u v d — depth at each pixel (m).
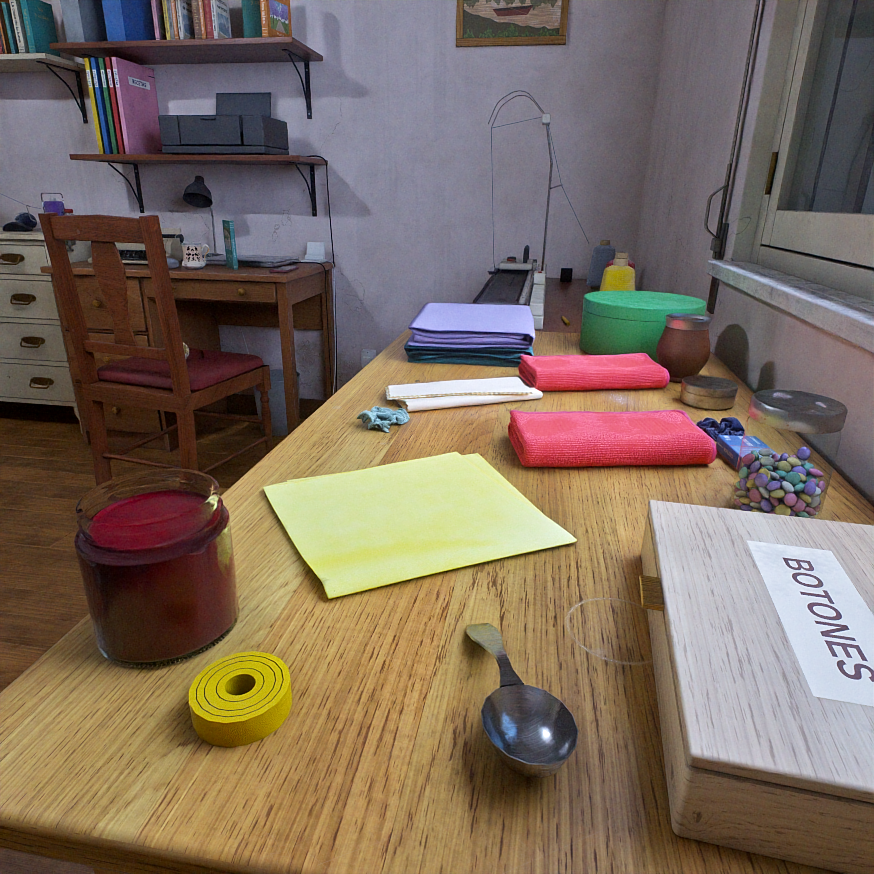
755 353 1.029
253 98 2.543
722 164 1.319
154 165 2.744
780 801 0.252
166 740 0.316
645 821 0.278
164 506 0.391
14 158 2.842
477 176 2.533
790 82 1.060
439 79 2.433
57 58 2.459
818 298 0.753
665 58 2.153
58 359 2.689
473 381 0.892
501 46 2.358
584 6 2.270
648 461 0.640
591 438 0.637
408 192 2.601
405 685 0.354
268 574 0.455
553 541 0.494
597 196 2.483
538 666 0.370
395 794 0.289
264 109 2.540
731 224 1.221
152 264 1.780
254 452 2.633
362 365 2.869
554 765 0.279
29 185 2.876
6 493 2.243
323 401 2.991
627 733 0.324
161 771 0.299
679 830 0.270
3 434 2.786
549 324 1.592
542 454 0.627
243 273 2.274
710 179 1.410
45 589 1.706
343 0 2.395
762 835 0.260
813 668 0.302
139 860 0.268
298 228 2.732
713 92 1.443
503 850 0.265
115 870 0.274
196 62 2.536
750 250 1.197
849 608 0.348
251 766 0.302
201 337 2.790
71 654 0.374
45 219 1.847
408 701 0.343
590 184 2.472
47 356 2.693
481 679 0.359
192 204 2.586
